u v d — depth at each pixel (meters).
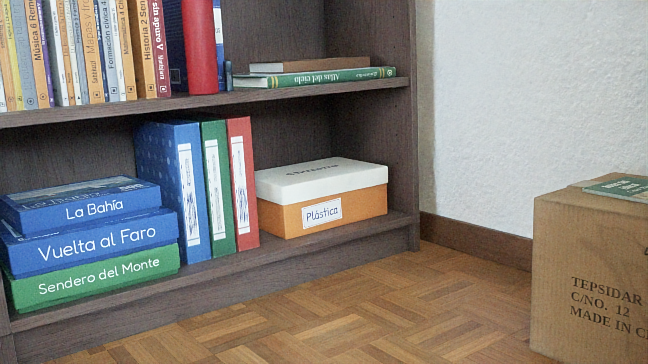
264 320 1.069
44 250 0.927
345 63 1.271
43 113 0.887
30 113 0.877
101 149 1.234
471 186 1.322
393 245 1.363
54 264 0.939
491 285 1.170
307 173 1.320
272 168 1.399
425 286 1.182
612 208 0.787
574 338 0.850
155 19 1.030
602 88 1.042
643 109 0.990
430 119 1.390
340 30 1.461
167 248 1.046
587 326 0.830
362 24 1.392
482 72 1.247
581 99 1.078
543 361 0.882
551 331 0.879
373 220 1.334
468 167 1.321
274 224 1.257
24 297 0.920
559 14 1.085
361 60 1.293
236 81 1.236
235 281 1.137
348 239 1.257
